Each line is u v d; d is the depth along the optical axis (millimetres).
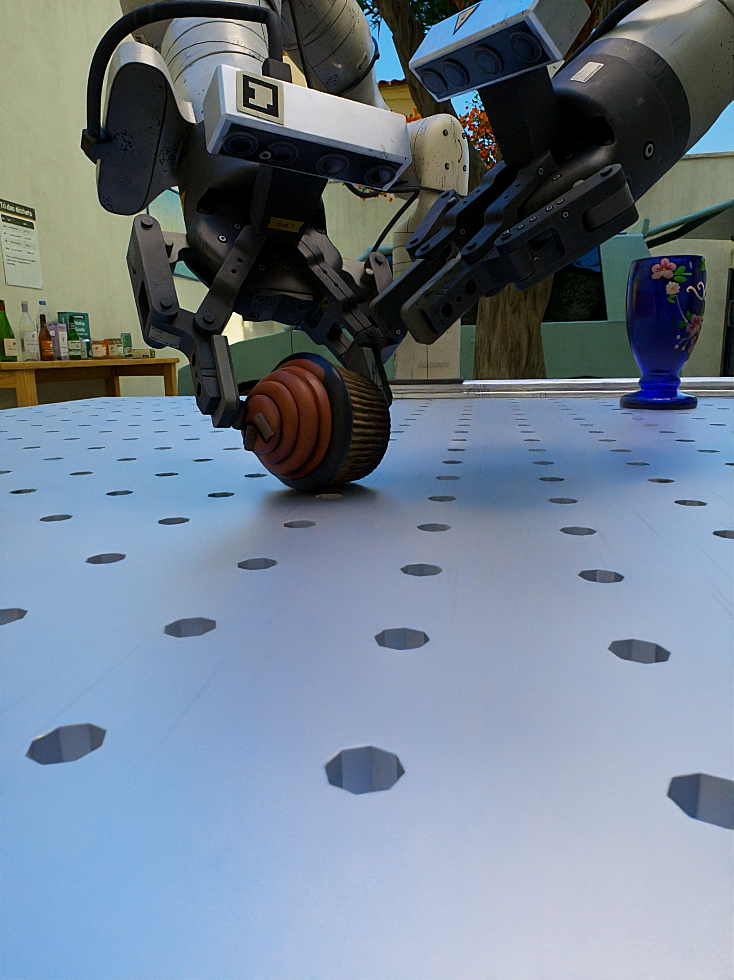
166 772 107
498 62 296
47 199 3804
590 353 4292
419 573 210
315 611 172
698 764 106
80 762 110
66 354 3820
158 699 130
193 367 307
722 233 5016
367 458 317
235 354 4717
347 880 84
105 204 379
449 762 108
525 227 293
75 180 4053
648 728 117
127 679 138
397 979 71
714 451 422
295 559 216
